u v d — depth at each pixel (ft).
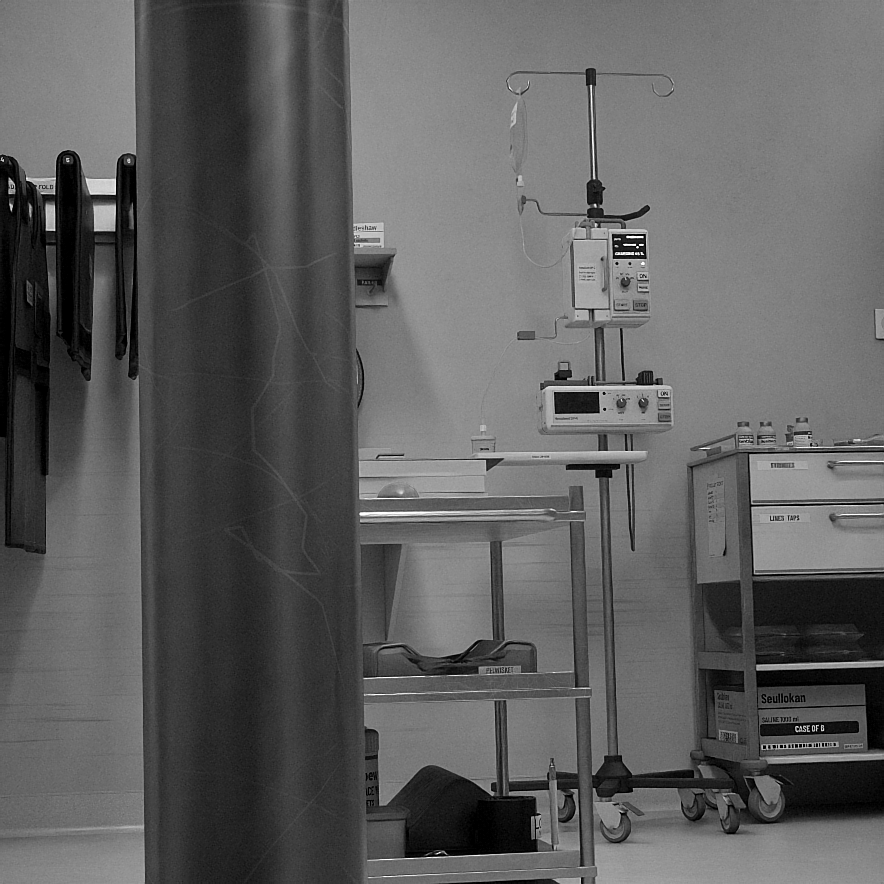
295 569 0.728
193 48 0.741
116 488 17.247
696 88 18.424
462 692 9.002
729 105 18.460
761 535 16.476
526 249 18.025
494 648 9.356
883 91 18.716
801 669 16.439
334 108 0.759
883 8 18.793
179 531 0.731
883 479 16.689
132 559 17.213
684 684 17.890
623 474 17.977
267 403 0.729
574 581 9.148
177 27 0.746
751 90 18.508
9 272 16.008
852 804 17.779
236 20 0.741
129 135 17.546
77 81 17.516
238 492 0.725
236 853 0.714
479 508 9.092
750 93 18.504
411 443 17.695
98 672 17.080
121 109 17.555
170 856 0.725
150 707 0.742
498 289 17.950
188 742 0.723
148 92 0.756
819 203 18.513
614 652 16.216
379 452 17.595
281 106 0.742
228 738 0.718
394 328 17.765
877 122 18.678
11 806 16.854
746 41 18.545
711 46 18.485
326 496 0.739
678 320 18.192
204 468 0.727
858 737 16.781
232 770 0.717
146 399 0.752
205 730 0.719
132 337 15.949
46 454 16.681
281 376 0.732
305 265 0.740
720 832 15.714
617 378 18.050
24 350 15.736
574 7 18.308
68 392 17.256
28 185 16.572
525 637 17.698
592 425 15.900
